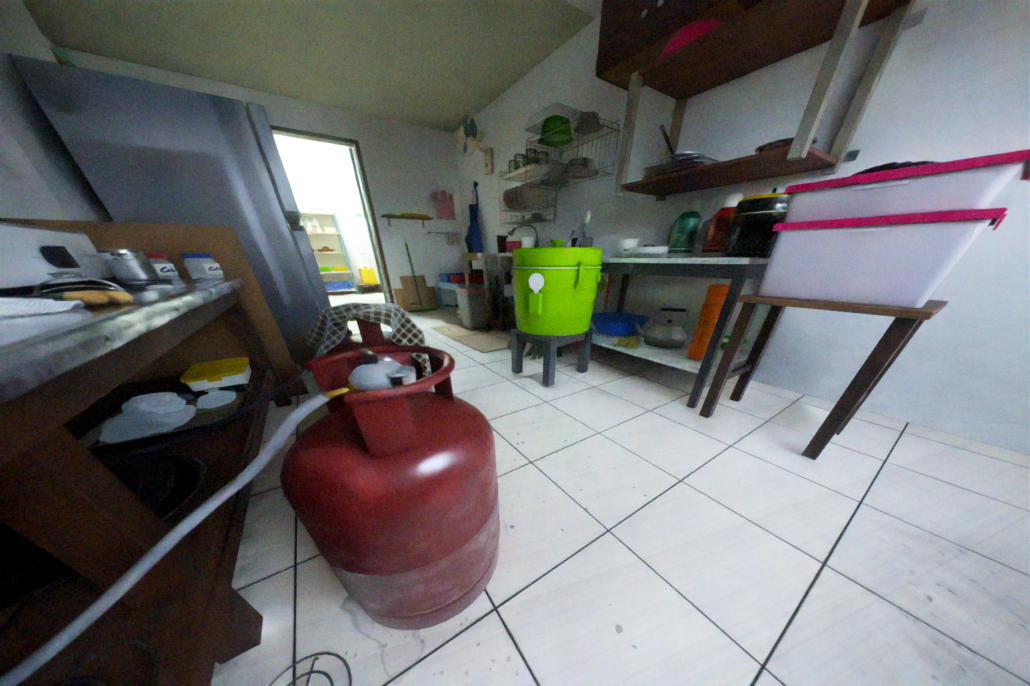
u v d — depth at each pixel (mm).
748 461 911
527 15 1581
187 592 376
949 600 542
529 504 757
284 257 1412
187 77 2078
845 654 469
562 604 539
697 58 1093
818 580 576
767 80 1153
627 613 524
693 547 643
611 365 1724
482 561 499
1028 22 754
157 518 367
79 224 834
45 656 271
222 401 841
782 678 443
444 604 475
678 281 1660
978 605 534
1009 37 777
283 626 508
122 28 1656
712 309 1152
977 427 998
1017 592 554
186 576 380
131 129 1042
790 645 480
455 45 1801
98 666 308
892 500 764
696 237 1411
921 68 889
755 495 782
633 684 437
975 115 844
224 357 1134
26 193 936
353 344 797
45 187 949
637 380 1513
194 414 774
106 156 1038
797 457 928
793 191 781
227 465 607
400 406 332
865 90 958
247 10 1540
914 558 617
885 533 673
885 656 466
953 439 1015
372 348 465
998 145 831
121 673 303
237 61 1937
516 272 1278
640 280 1848
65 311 369
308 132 2508
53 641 275
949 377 1014
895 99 940
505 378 1550
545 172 1903
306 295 1523
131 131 1044
